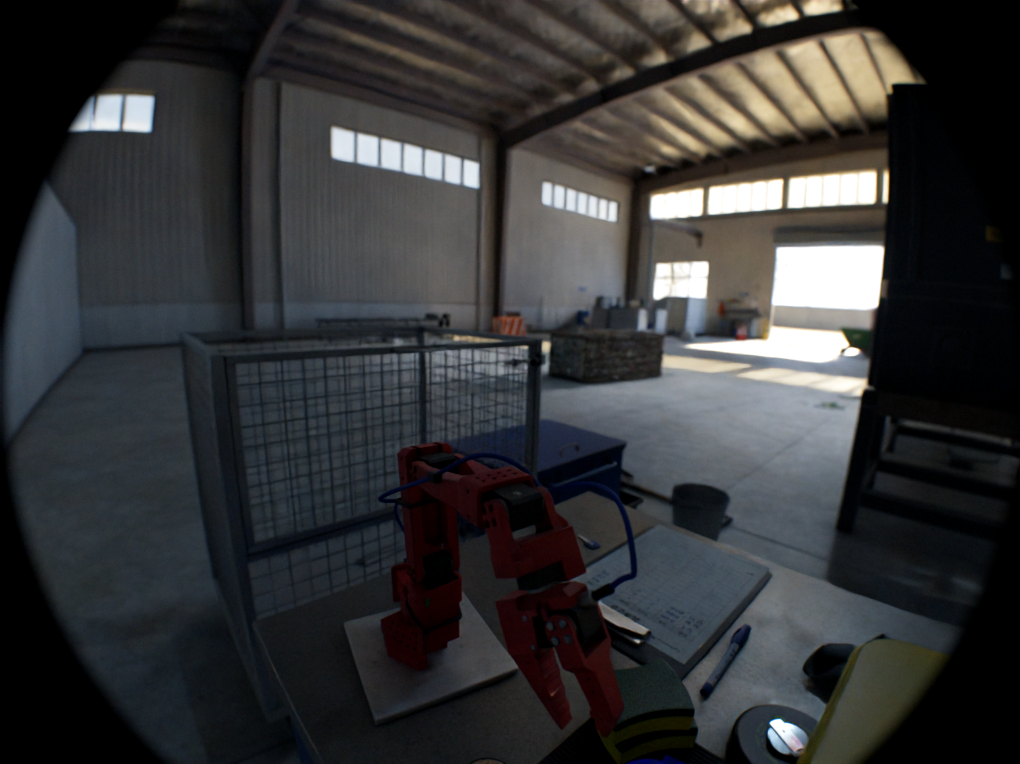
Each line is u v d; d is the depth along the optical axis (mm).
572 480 2030
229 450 940
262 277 12745
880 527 2516
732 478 3346
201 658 1439
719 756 379
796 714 393
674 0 9441
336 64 12346
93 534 2143
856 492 2416
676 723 381
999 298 1776
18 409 3869
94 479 2841
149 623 1568
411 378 7363
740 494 3050
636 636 541
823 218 17622
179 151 10653
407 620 532
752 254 20074
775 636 543
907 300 2131
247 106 11065
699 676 483
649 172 23005
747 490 3119
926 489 3065
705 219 21500
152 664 1364
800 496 3007
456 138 16300
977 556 2060
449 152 16264
